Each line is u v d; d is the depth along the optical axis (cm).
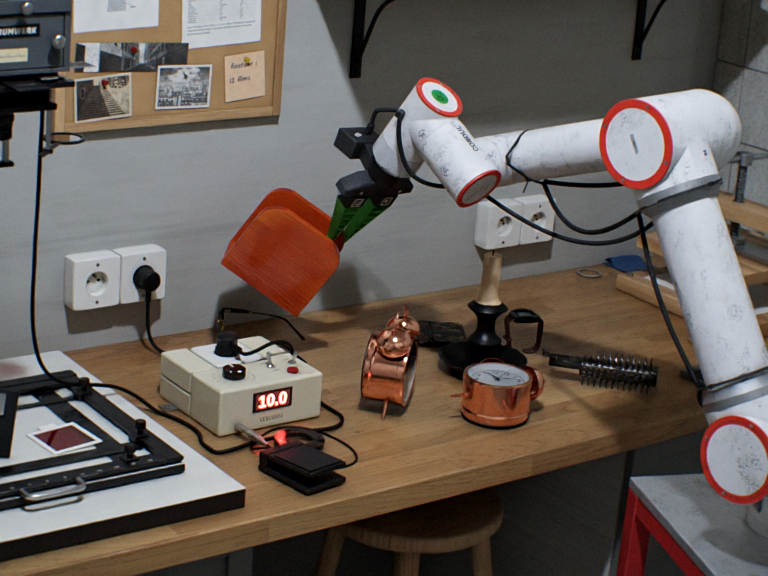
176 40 267.6
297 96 286.2
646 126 216.6
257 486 230.5
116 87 263.4
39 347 270.2
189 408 251.1
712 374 217.5
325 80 288.7
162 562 213.3
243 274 269.7
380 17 291.7
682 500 238.7
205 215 282.1
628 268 339.4
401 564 272.0
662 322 309.7
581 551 284.5
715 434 216.9
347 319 298.4
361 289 306.8
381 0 290.8
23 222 262.1
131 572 210.9
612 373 274.5
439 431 253.6
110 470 218.9
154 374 266.6
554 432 256.4
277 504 225.6
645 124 216.7
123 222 273.0
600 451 257.4
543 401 268.2
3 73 205.0
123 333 279.1
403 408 261.2
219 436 245.2
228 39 273.2
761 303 314.9
